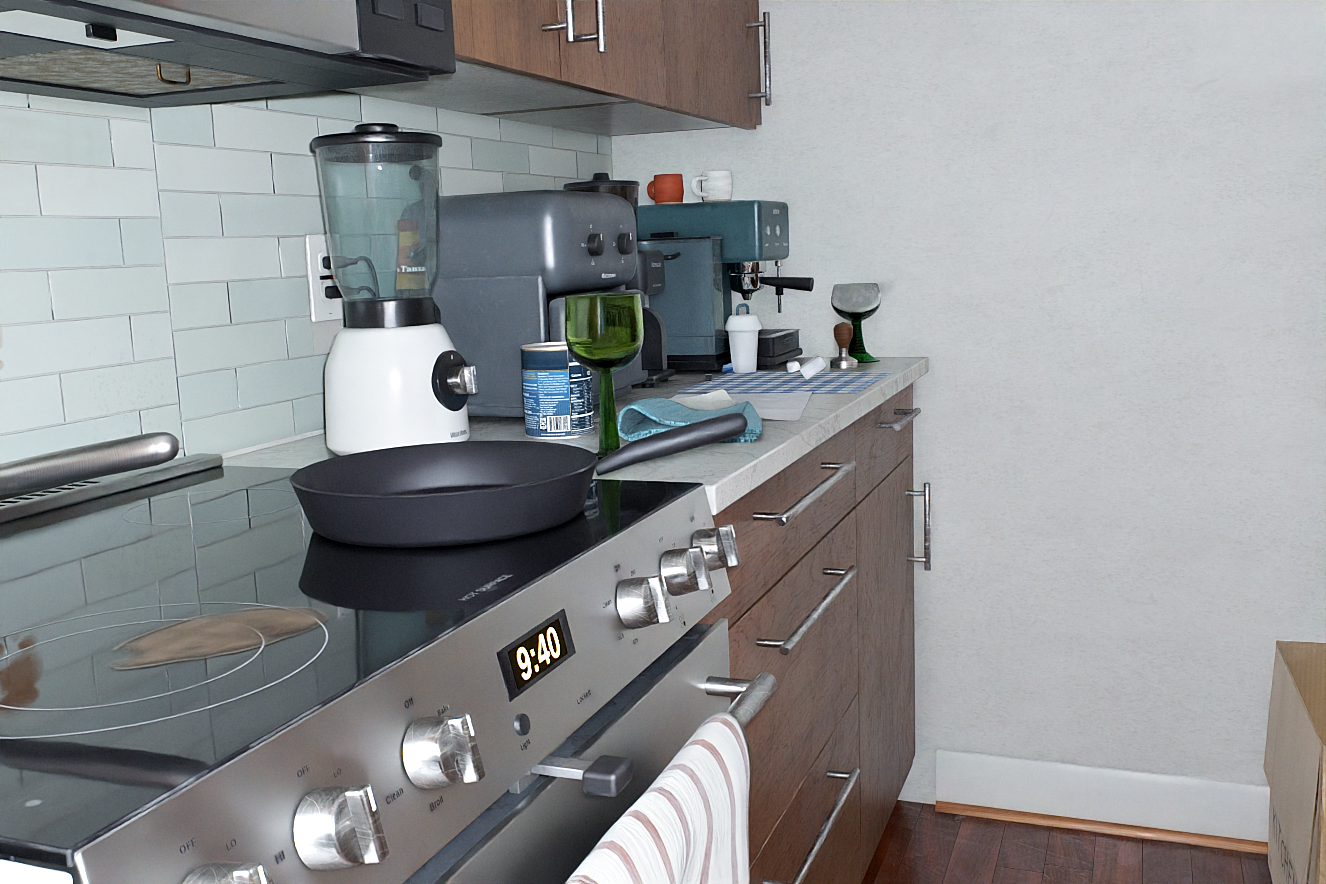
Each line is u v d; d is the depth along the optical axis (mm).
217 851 549
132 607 825
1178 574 2257
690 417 1492
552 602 866
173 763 564
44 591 875
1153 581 2275
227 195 1469
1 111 1177
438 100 1821
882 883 2201
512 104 1907
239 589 860
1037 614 2362
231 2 904
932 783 2493
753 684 1103
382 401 1386
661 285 2067
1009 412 2321
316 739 621
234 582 879
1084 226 2221
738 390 1931
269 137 1538
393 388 1386
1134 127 2165
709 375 2102
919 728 2485
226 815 558
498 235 1627
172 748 582
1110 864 2235
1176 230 2167
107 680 681
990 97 2244
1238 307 2150
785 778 1552
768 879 1469
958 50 2251
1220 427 2191
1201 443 2207
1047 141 2221
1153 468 2243
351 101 1695
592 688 893
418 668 710
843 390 1878
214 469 1366
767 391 1903
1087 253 2226
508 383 1659
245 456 1474
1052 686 2373
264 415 1539
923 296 2345
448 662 738
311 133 1615
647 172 2508
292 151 1580
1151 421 2232
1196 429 2206
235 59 1046
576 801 872
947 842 2340
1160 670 2295
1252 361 2155
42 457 782
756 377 2103
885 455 2119
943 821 2425
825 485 1538
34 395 1219
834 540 1776
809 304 2428
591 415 1538
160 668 698
